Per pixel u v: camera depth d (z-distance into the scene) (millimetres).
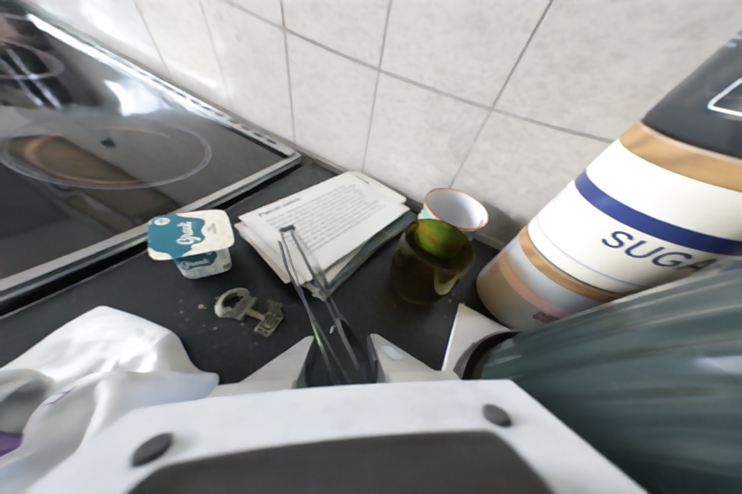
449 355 248
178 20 432
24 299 229
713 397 95
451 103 302
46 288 235
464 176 346
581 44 236
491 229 377
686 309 115
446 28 268
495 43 257
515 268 258
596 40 232
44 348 204
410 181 392
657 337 114
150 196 308
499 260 286
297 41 350
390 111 341
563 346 147
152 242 222
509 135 294
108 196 296
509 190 330
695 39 217
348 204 348
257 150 422
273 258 265
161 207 299
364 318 264
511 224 357
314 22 326
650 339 116
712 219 160
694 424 98
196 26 421
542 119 273
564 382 137
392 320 269
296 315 253
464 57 273
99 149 346
